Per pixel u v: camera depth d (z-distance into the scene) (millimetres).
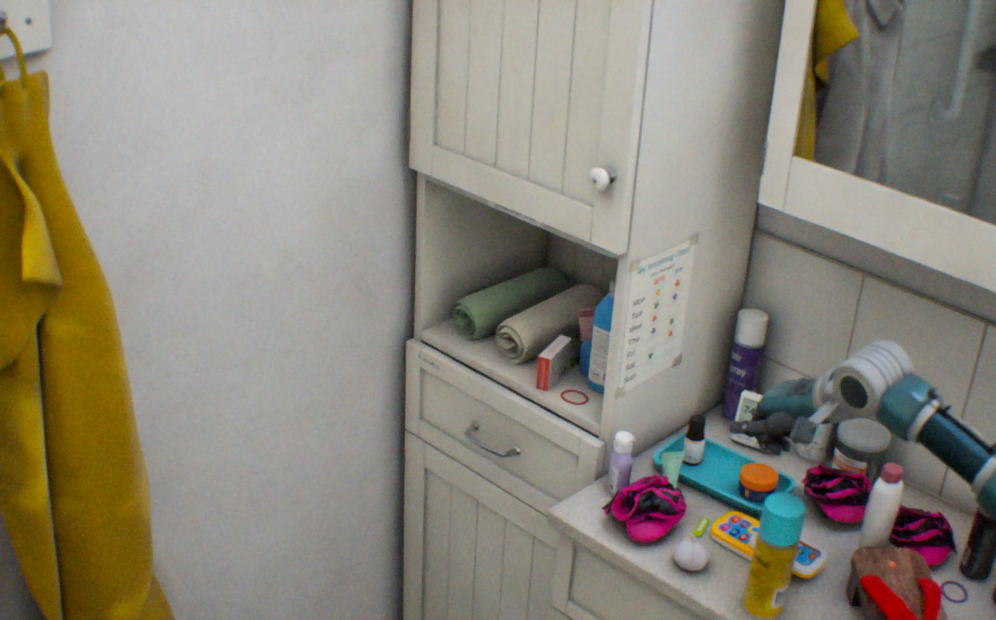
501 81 1674
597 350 1821
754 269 1886
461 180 1788
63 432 1442
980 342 1634
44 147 1311
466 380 1927
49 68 1384
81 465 1465
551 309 1958
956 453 1225
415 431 2072
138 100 1493
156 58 1489
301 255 1798
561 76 1591
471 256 2030
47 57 1376
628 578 1675
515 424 1883
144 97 1498
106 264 1548
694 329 1830
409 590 2251
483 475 1973
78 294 1382
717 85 1630
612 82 1522
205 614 1925
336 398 1969
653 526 1624
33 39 1335
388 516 2184
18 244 1321
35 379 1401
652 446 1860
